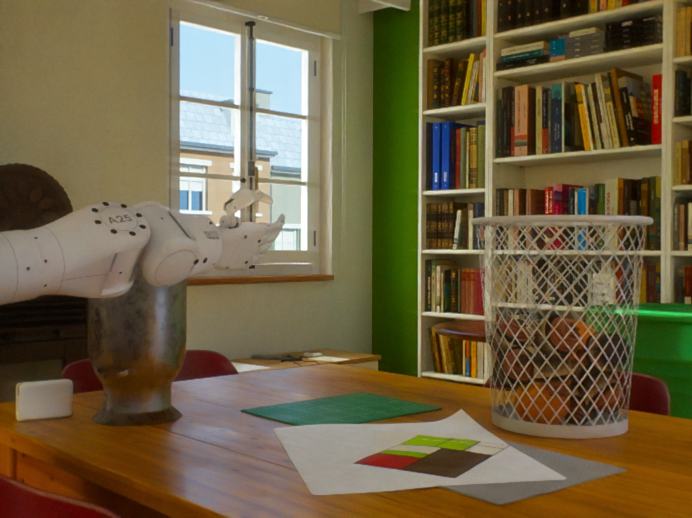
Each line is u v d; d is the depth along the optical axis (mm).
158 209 1101
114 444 1275
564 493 1030
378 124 4621
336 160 4449
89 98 3430
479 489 1033
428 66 4069
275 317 4151
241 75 4076
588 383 1373
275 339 4152
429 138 4073
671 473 1128
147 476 1097
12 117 3204
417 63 4432
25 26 3239
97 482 1155
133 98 3574
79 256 975
